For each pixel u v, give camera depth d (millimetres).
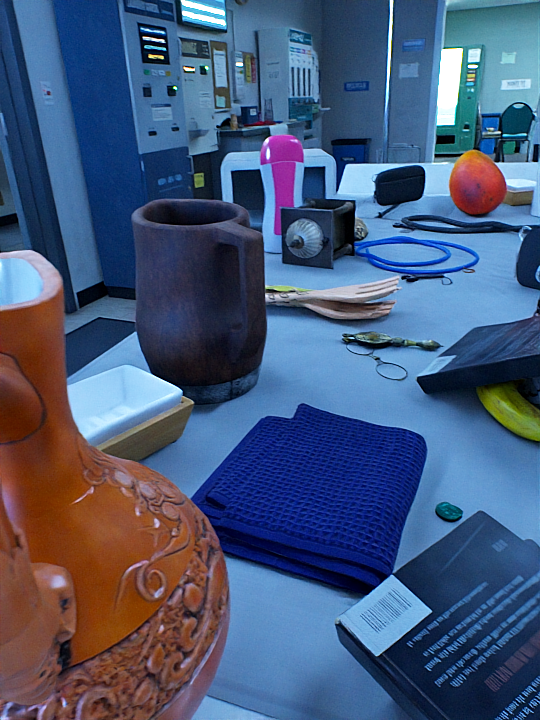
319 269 935
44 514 197
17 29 2680
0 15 2626
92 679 189
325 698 266
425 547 352
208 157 3929
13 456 191
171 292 479
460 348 539
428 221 1248
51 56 2908
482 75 10225
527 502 386
